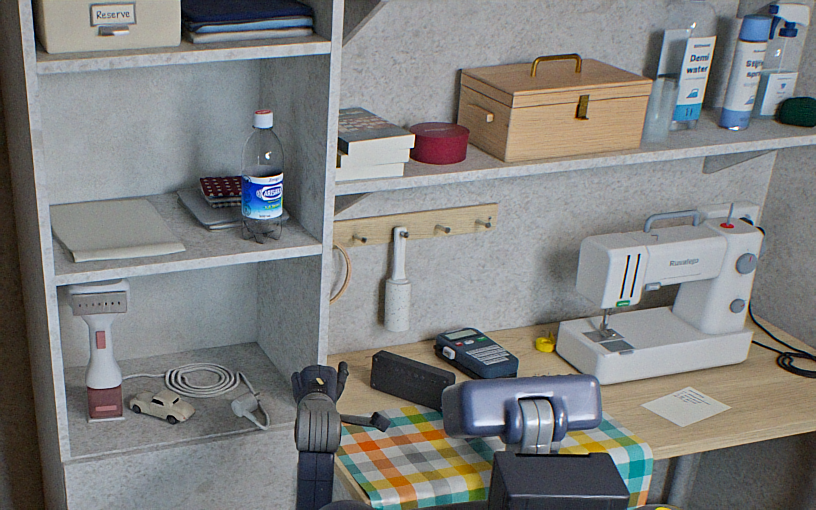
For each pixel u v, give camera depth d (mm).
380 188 2039
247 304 2333
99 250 1872
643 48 2343
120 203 2092
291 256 1915
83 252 1862
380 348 2505
